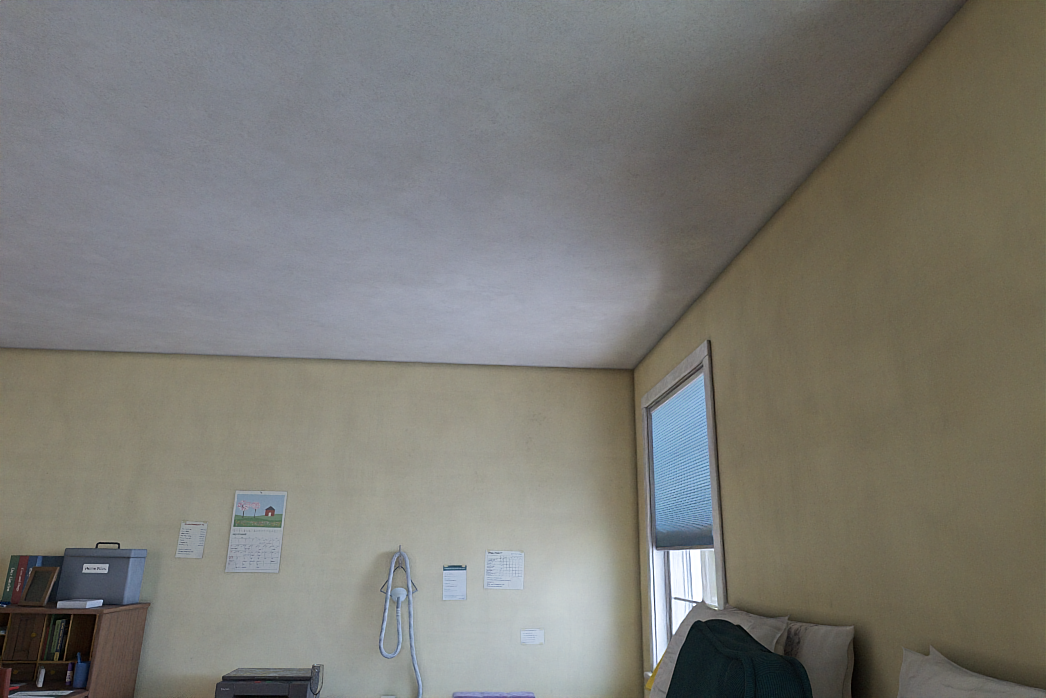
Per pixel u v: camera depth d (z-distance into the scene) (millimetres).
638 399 4081
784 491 2160
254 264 2782
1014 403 1259
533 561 3877
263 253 2679
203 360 4067
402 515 3898
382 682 3649
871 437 1703
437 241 2551
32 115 1848
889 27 1494
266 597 3726
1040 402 1201
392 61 1623
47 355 4010
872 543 1682
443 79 1682
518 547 3893
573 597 3838
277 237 2540
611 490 4021
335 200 2267
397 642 3660
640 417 4018
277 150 1991
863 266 1766
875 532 1672
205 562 3754
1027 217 1244
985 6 1368
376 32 1534
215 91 1740
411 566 3824
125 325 3566
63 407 3933
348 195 2234
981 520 1329
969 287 1384
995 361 1308
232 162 2056
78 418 3922
